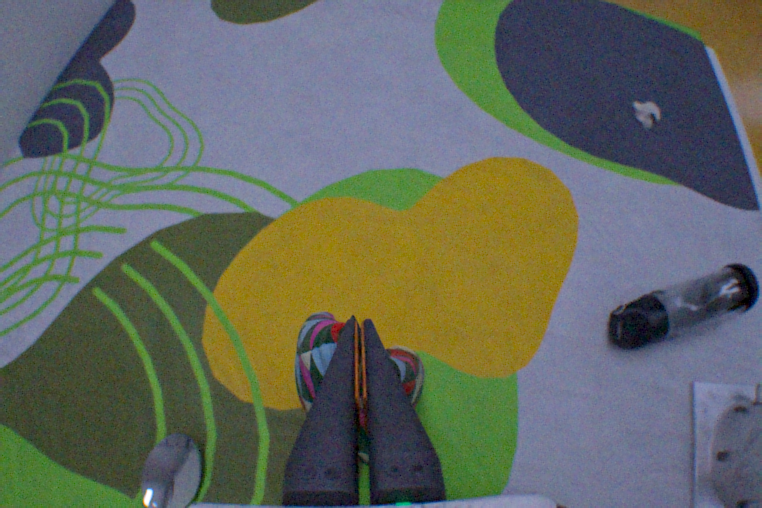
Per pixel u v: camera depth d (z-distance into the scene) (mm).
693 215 645
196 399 491
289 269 571
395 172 646
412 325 547
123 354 507
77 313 524
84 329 516
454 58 763
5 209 585
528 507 113
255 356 519
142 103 687
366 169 645
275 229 595
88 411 471
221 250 577
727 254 617
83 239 572
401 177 642
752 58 2189
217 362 512
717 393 507
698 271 600
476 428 494
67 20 695
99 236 576
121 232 580
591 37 827
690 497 454
